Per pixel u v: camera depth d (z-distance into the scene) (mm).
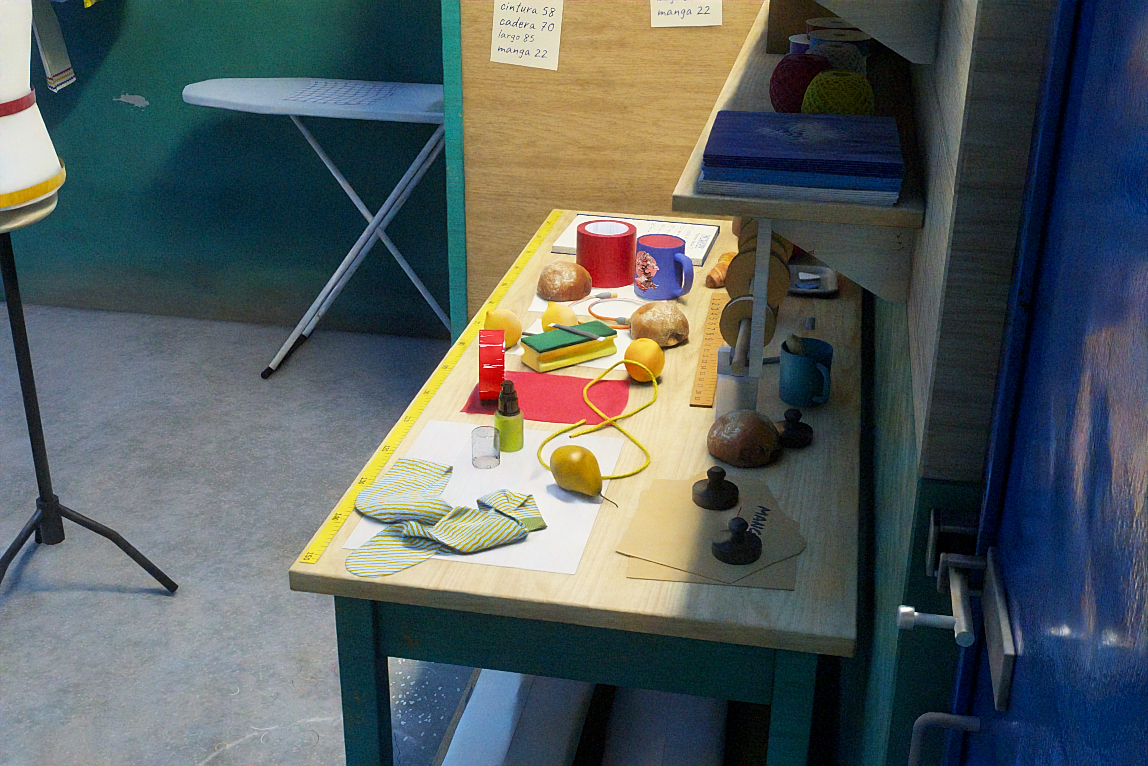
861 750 1618
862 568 2016
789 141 1407
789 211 1357
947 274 1066
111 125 4354
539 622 1680
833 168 1343
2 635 2898
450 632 1712
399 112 3712
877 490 1784
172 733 2610
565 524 1759
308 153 4262
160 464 3616
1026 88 1000
